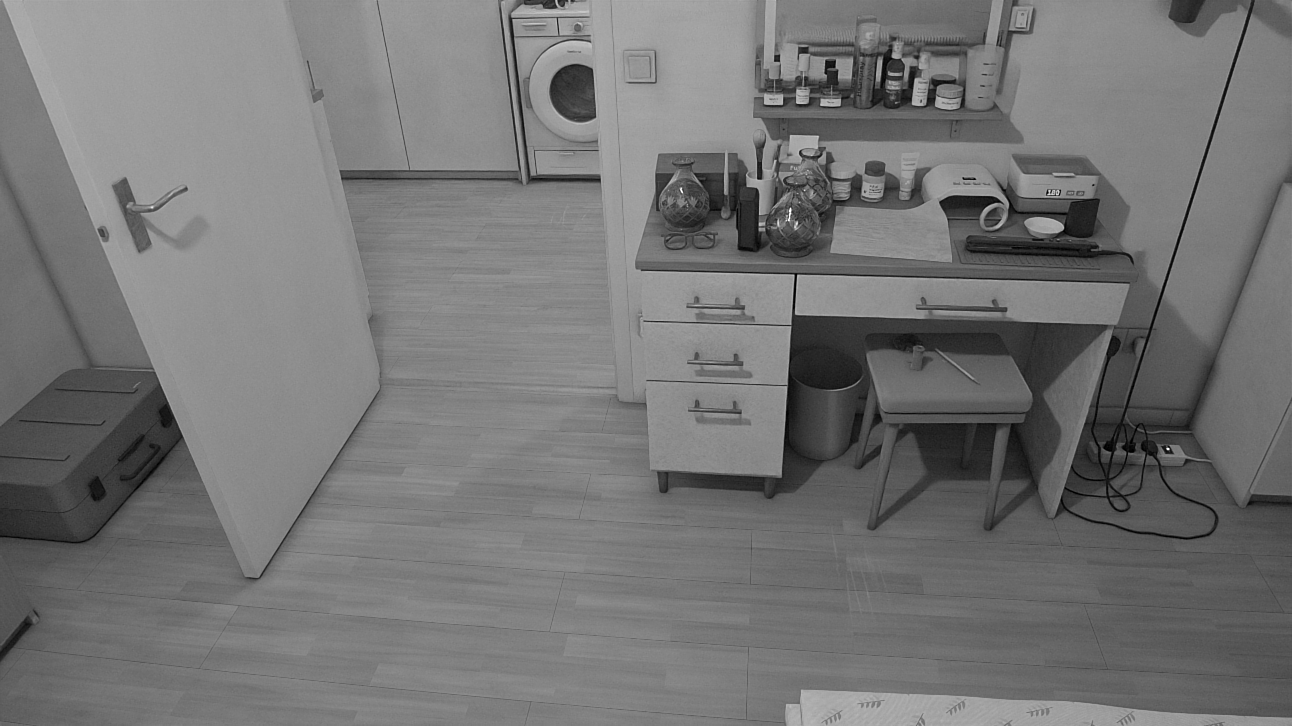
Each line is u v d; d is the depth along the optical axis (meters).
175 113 1.810
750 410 2.175
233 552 2.289
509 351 3.080
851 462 2.504
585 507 2.389
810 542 2.245
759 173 2.147
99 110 1.592
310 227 2.399
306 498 2.431
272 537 2.258
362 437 2.692
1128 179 2.189
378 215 4.156
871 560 2.184
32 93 2.426
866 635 1.990
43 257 2.755
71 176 2.568
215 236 1.969
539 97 4.125
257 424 2.172
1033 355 2.454
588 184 4.378
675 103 2.227
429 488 2.479
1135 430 2.404
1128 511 2.288
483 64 4.120
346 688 1.920
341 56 4.179
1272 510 2.264
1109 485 2.359
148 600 2.154
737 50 2.132
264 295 2.183
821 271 1.930
